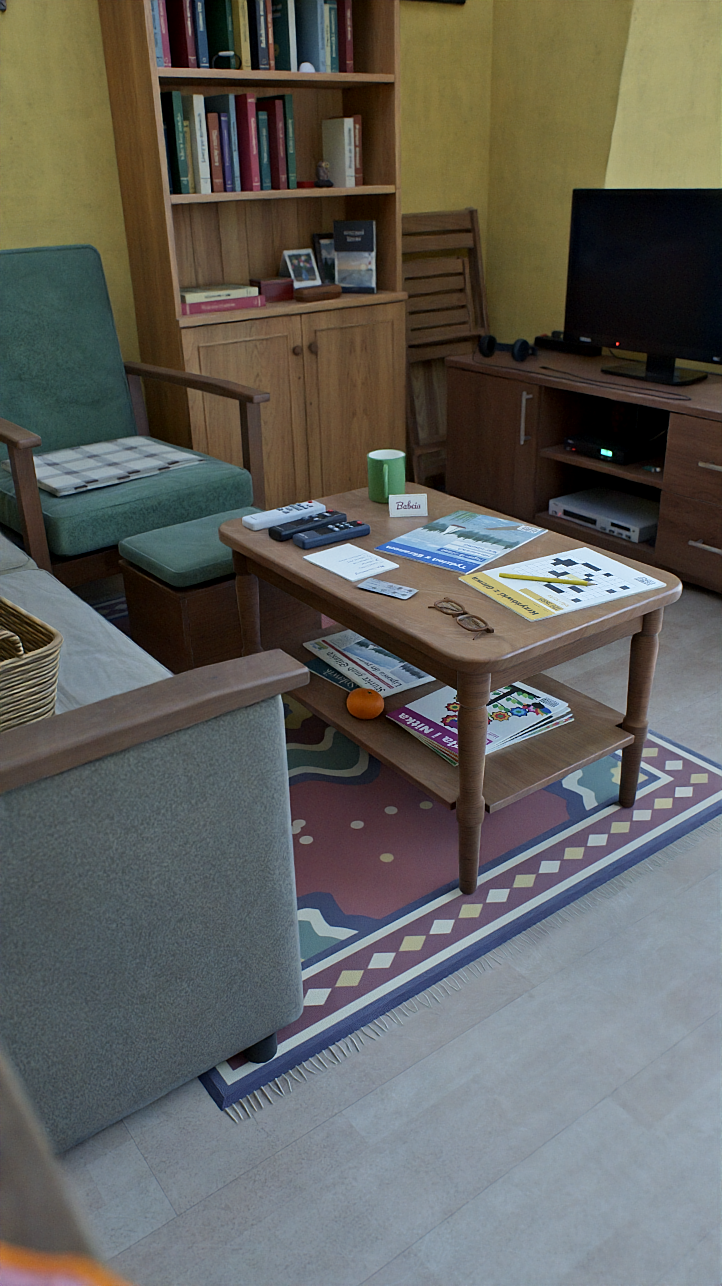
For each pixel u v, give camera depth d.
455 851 1.737
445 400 3.647
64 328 2.681
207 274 3.015
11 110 2.557
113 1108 1.190
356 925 1.574
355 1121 1.258
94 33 2.610
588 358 3.193
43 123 2.612
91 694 1.394
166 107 2.619
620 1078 1.306
